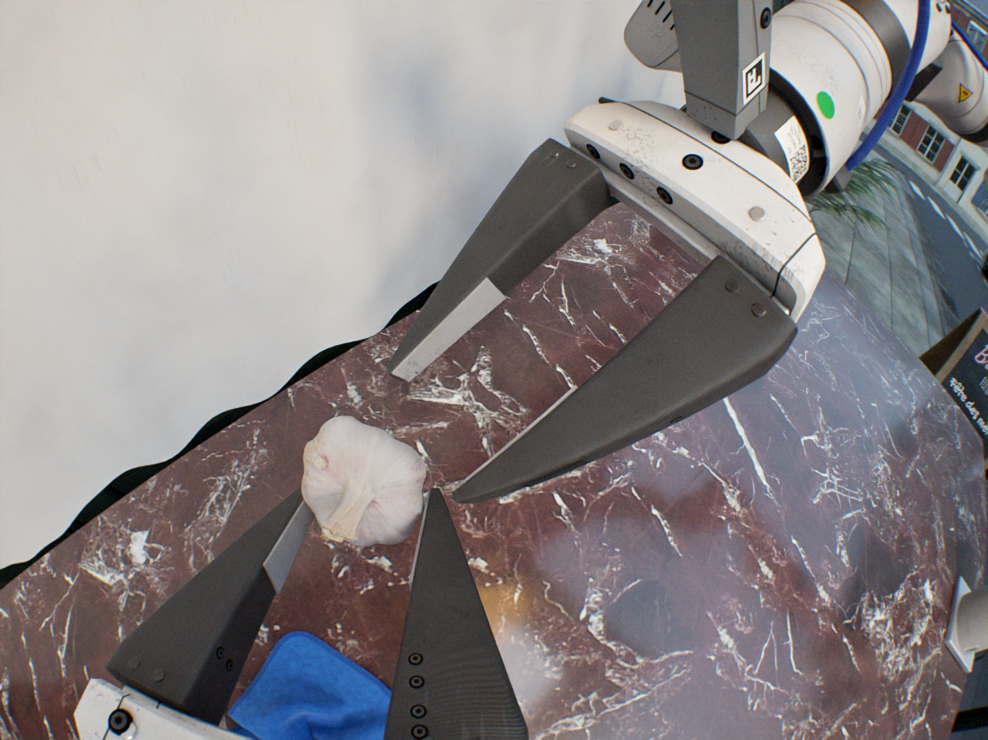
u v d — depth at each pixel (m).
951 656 0.157
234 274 0.260
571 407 0.127
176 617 0.095
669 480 0.333
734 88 0.090
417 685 0.085
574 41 0.329
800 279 0.092
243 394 0.338
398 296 0.422
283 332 0.338
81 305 0.183
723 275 0.111
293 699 0.192
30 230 0.132
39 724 0.114
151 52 0.127
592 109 0.150
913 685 0.159
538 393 0.383
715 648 0.239
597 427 0.120
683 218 0.131
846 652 0.211
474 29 0.258
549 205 0.155
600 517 0.312
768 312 0.100
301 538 0.162
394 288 0.407
